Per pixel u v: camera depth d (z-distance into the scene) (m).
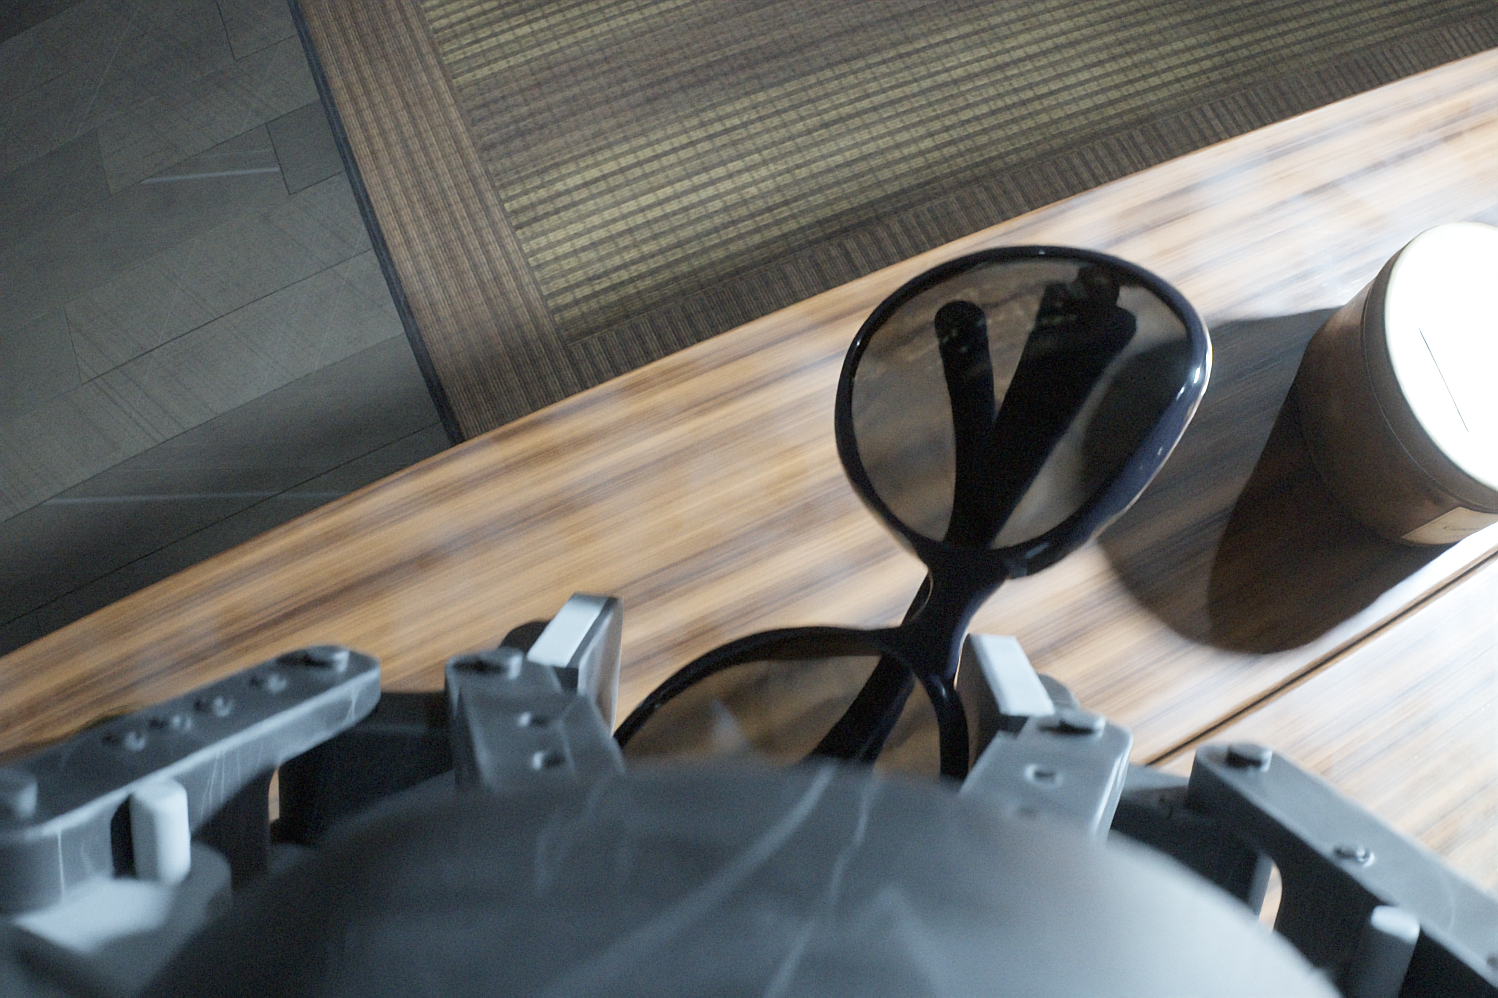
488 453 0.505
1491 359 0.455
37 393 1.443
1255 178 0.565
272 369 1.471
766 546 0.502
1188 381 0.177
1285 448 0.528
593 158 1.564
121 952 0.083
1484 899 0.097
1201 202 0.558
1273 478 0.524
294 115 1.565
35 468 1.418
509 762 0.100
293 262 1.509
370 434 1.457
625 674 0.486
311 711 0.121
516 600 0.490
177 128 1.552
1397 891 0.099
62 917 0.086
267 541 0.490
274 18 1.606
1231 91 1.663
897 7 1.658
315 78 1.579
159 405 1.449
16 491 1.408
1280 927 0.112
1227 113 1.652
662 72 1.605
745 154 1.579
